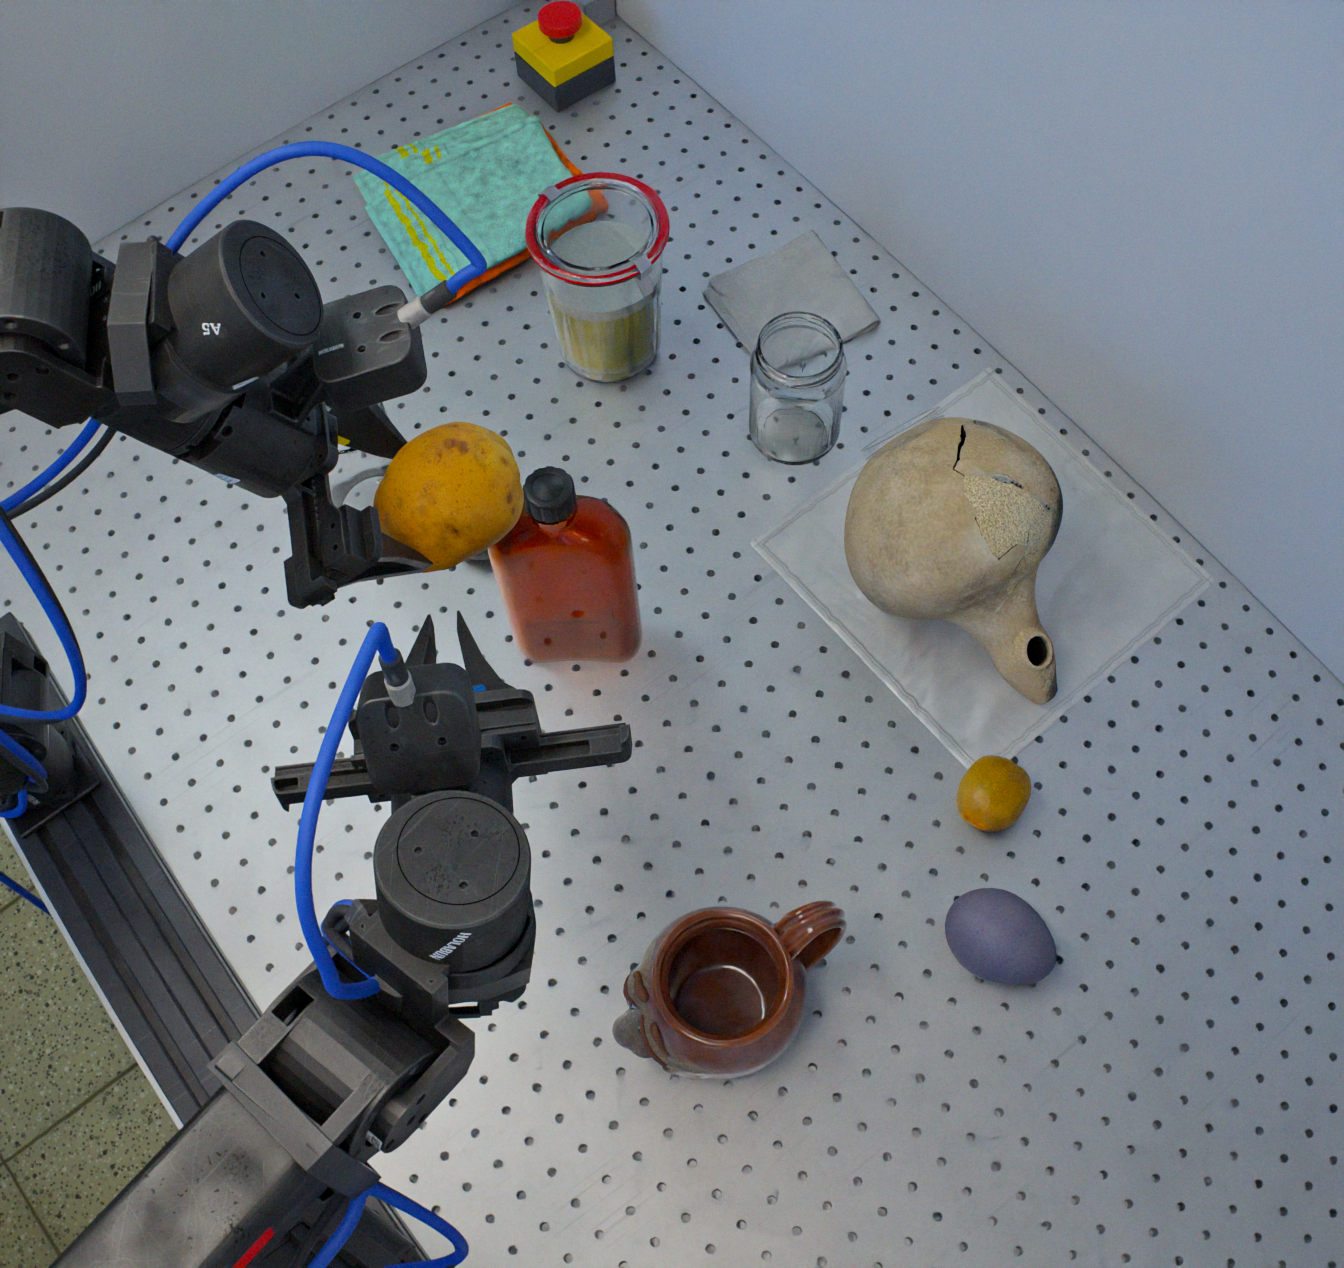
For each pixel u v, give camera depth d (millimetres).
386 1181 917
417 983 570
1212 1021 956
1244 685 1065
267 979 979
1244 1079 935
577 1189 915
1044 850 1012
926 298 1230
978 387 1187
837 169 1240
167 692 1077
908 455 993
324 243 1271
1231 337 950
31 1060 1809
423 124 1334
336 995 562
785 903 999
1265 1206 896
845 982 974
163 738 1061
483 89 1353
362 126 1335
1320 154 790
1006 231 1093
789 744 1052
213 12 1181
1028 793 999
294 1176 545
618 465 1160
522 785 1041
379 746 603
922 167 1134
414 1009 594
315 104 1335
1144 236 964
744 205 1280
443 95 1351
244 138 1309
